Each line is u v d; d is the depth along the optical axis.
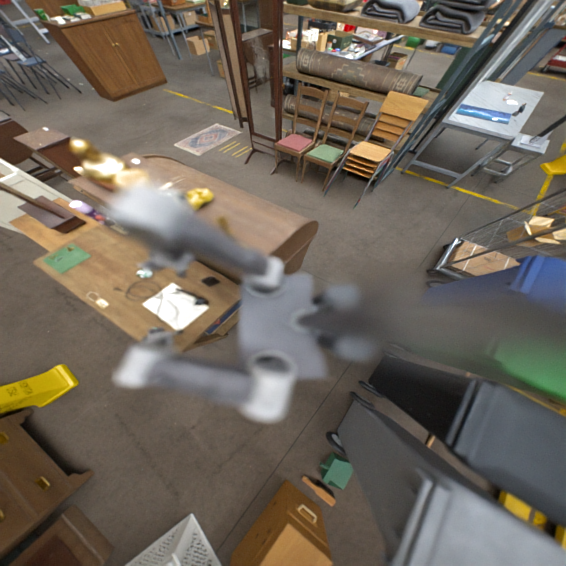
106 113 3.126
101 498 1.180
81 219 1.216
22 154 1.982
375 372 1.462
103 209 2.215
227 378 0.329
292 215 0.878
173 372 0.338
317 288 1.813
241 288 0.570
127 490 1.197
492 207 2.304
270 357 0.488
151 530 1.125
